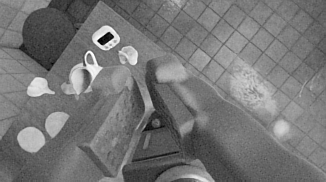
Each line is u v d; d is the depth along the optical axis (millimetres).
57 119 460
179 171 228
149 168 244
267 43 1227
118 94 60
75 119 54
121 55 411
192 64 1254
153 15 1227
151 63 63
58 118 460
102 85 61
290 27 1213
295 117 1274
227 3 1207
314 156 1300
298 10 1201
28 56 1113
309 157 1301
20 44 1109
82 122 52
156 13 1225
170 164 243
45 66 1142
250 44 1231
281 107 1269
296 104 1265
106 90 61
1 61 868
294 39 1220
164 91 55
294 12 1203
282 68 1242
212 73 1257
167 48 1247
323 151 1294
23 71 926
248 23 1217
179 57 1251
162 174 239
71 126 52
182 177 219
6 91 714
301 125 1279
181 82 60
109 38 407
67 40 789
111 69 65
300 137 1288
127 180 247
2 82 744
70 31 785
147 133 373
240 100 1271
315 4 1194
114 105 55
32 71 989
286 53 1231
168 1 1215
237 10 1210
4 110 626
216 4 1210
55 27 783
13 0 885
